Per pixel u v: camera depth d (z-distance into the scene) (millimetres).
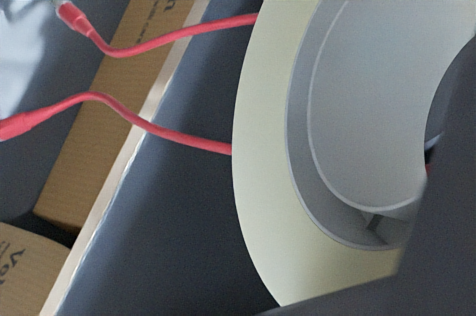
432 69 124
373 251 104
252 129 123
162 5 924
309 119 115
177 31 563
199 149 647
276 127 120
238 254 681
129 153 624
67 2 689
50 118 958
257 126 123
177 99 630
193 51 630
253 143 123
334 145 116
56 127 963
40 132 955
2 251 906
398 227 115
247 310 694
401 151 124
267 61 123
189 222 653
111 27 976
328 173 113
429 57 122
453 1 115
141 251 636
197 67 634
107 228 619
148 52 909
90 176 902
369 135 121
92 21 964
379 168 120
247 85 125
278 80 120
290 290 114
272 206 118
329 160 115
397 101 123
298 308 82
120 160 628
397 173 122
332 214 115
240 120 126
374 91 121
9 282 866
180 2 901
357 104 120
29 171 956
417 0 114
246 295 691
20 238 898
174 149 636
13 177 948
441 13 117
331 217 115
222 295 680
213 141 489
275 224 117
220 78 645
